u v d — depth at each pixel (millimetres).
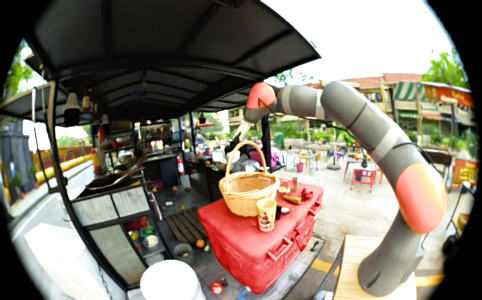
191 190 2382
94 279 287
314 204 708
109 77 940
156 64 595
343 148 4581
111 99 1503
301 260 781
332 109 320
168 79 1603
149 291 337
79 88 541
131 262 555
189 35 460
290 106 484
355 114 268
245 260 450
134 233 783
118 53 387
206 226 691
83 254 327
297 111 483
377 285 137
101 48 290
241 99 1916
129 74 1162
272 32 511
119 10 172
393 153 201
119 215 548
